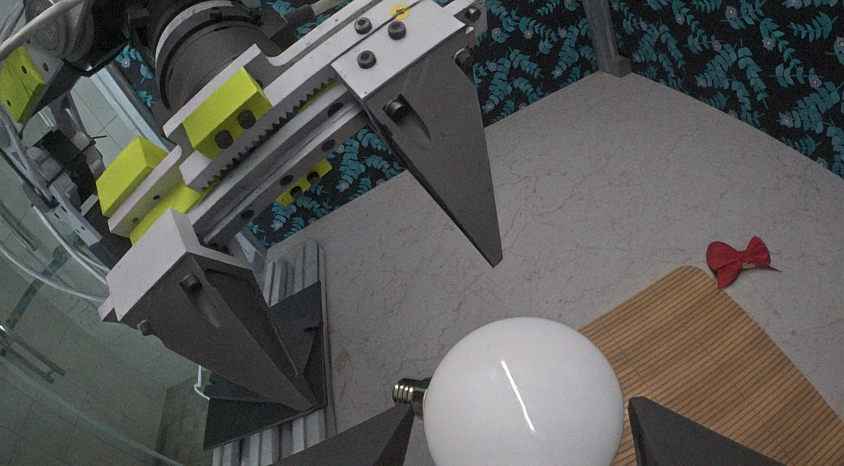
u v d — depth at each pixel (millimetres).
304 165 133
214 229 128
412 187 771
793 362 254
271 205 800
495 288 500
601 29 705
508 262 522
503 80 768
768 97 416
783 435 217
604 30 707
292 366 124
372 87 113
